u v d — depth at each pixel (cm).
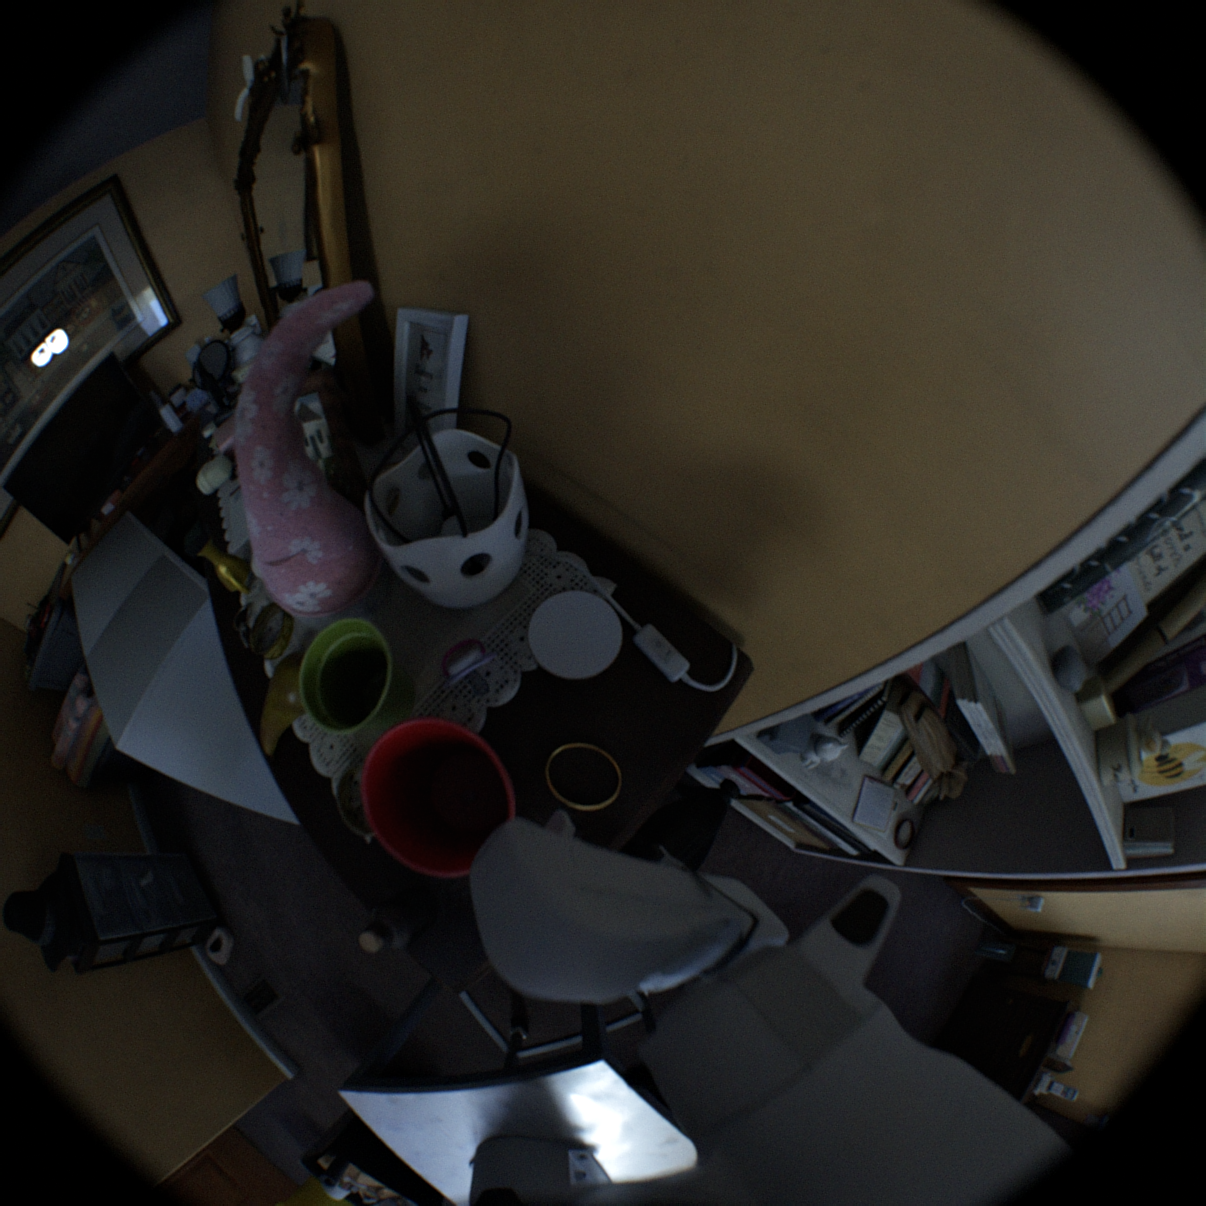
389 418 49.8
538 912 8.9
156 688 26.0
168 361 50.9
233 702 44.6
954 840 34.6
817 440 17.6
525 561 37.8
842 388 14.1
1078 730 8.7
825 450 17.7
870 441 15.0
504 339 28.2
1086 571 8.4
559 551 38.8
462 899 23.0
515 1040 46.8
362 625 25.0
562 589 36.6
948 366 8.5
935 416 10.8
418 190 15.5
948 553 14.7
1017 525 9.6
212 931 44.3
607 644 29.2
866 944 6.6
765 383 17.4
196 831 64.8
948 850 34.3
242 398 11.7
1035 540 8.9
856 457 16.4
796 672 34.5
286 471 17.5
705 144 6.7
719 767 82.8
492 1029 44.9
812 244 8.9
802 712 38.3
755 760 72.5
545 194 13.4
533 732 30.4
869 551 19.8
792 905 78.5
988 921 52.5
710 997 6.6
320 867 74.6
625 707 31.9
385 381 52.5
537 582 37.0
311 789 25.4
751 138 5.4
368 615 32.4
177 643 30.6
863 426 14.7
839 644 27.3
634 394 24.9
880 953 62.2
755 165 6.7
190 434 66.1
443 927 21.4
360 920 68.6
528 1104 12.7
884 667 24.5
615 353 22.8
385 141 9.9
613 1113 12.2
